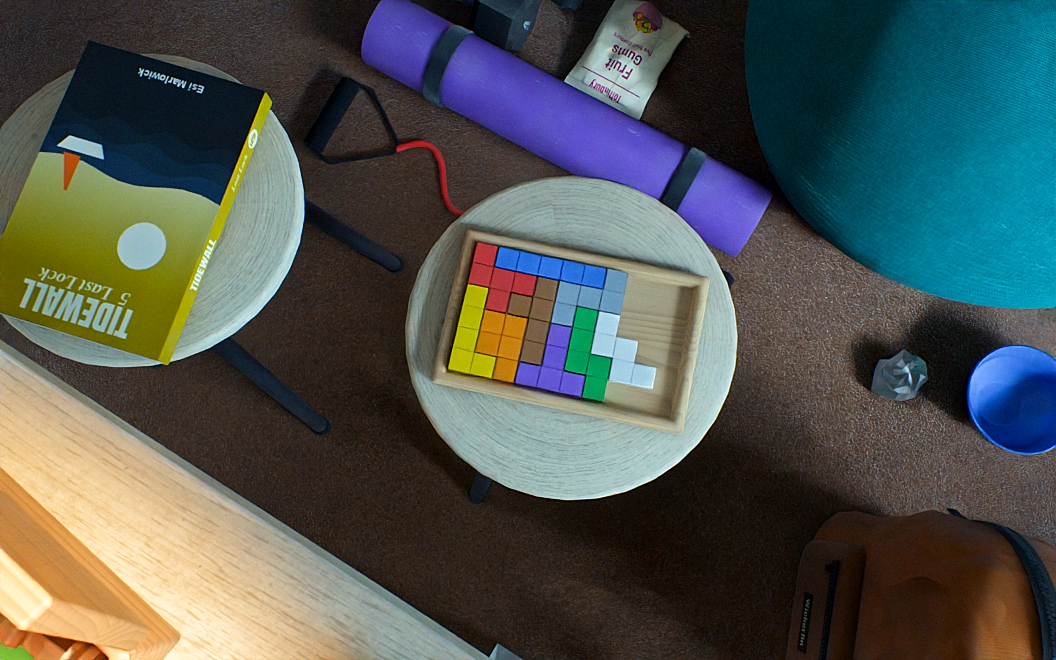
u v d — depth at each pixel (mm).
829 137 1018
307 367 1221
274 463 1194
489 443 748
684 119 1304
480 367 744
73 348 758
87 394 1208
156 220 759
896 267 1089
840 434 1216
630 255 784
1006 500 1202
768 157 1163
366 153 1284
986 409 1220
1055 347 1246
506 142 1292
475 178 1280
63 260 751
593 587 1169
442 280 776
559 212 791
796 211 1279
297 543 450
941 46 887
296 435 1202
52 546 357
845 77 967
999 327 1251
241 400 1210
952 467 1210
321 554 456
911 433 1218
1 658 428
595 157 1188
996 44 861
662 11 1338
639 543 1181
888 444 1214
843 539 1060
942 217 982
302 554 448
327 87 1304
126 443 457
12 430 457
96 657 409
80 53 1307
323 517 1181
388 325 1235
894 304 1254
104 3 1324
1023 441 1194
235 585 444
